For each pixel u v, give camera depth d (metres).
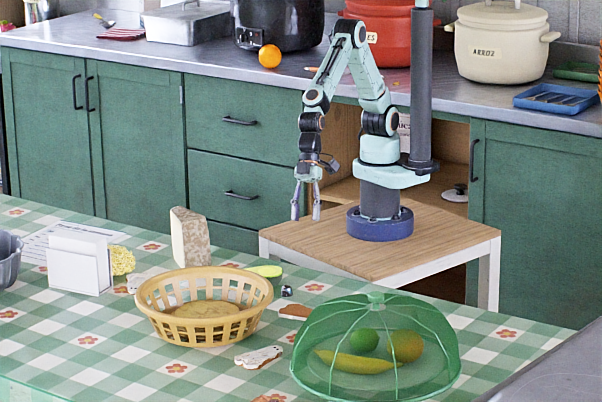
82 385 2.527
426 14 3.129
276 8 4.468
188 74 4.518
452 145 4.732
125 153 4.779
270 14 4.474
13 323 2.798
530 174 3.929
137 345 2.703
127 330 2.773
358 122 4.590
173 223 3.123
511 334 2.760
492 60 4.103
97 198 4.910
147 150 4.717
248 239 4.574
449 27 4.248
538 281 4.013
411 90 3.201
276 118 4.368
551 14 4.419
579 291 3.947
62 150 4.952
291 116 4.334
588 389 1.731
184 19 4.657
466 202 4.324
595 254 3.885
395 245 3.270
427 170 3.232
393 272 3.127
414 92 3.193
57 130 4.938
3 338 2.724
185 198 4.673
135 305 2.898
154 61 4.560
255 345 2.709
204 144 4.564
